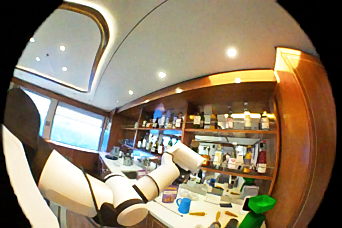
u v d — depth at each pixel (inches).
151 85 46.39
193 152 13.03
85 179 4.39
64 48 11.92
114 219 4.18
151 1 7.06
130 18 11.54
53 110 52.87
